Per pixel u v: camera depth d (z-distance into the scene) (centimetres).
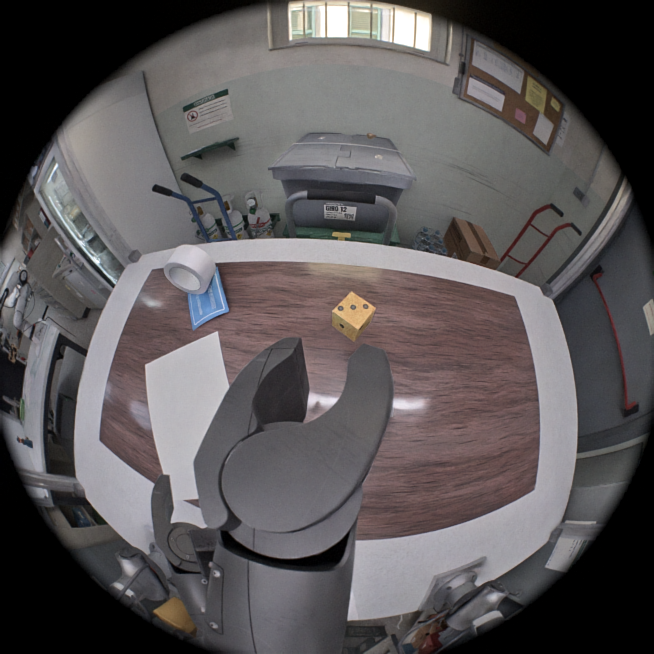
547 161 32.0
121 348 35.2
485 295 41.2
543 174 41.7
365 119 58.4
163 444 26.9
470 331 36.9
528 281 93.6
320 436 7.3
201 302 37.9
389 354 35.1
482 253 82.8
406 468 26.7
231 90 38.5
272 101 49.6
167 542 7.6
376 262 44.4
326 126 64.4
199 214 102.1
